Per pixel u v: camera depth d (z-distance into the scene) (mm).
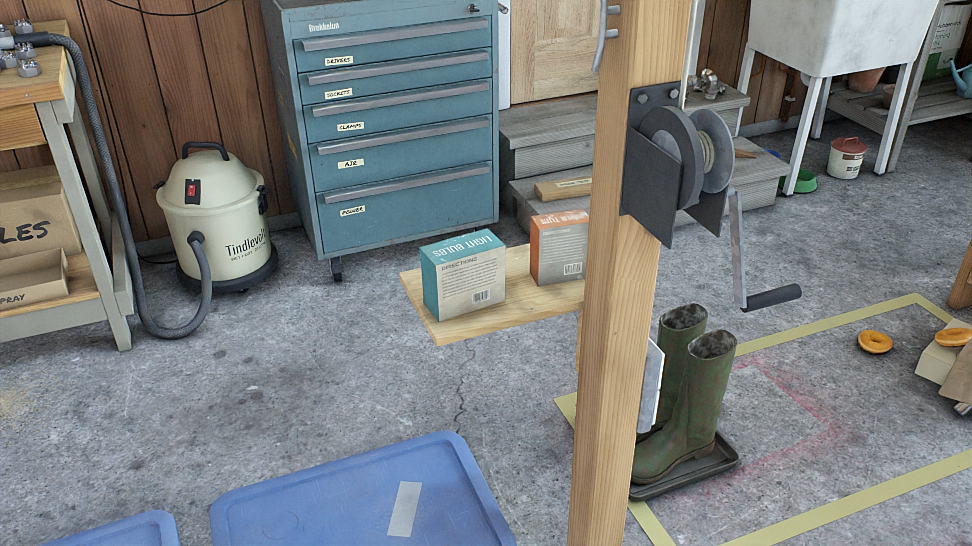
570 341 2594
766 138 3886
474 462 1789
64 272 2455
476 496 1716
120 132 2777
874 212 3274
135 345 2598
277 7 2340
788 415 2302
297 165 2732
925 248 3041
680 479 2099
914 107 3596
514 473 2130
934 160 3667
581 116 3217
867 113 3611
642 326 1367
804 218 3239
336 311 2742
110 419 2315
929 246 3053
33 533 1983
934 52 3783
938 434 2233
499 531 1633
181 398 2386
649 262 1294
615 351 1374
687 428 2088
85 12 2548
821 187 3459
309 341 2607
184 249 2692
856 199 3367
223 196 2609
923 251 3024
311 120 2510
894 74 3792
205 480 2120
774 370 2465
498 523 1650
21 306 2378
